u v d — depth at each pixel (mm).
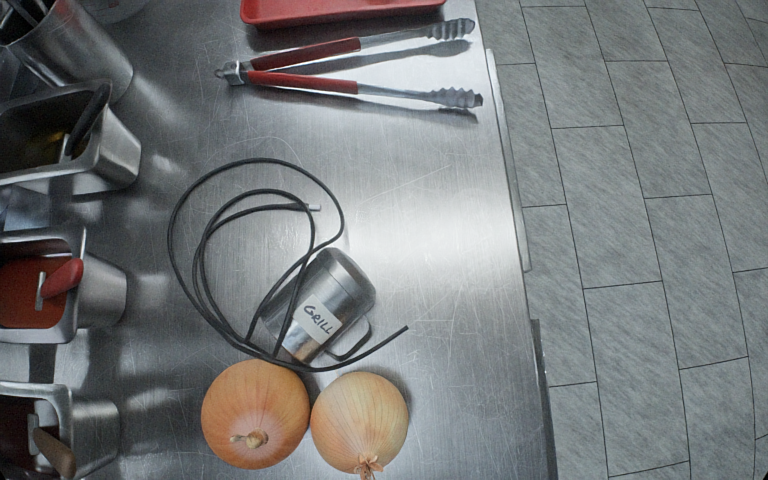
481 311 388
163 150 454
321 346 339
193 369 386
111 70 446
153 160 452
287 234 419
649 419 1145
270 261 412
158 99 475
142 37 505
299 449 362
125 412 377
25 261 364
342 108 457
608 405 1165
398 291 397
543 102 1454
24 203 448
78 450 297
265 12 500
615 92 1454
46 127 412
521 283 394
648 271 1269
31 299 353
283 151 446
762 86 1443
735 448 1093
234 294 404
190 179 442
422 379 374
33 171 345
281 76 444
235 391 300
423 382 373
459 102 429
